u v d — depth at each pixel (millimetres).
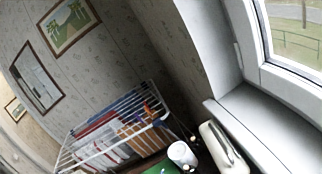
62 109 1062
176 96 1322
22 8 558
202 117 843
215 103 403
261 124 263
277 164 172
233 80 395
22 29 645
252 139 250
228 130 309
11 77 750
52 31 769
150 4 421
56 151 1789
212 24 303
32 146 1323
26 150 1125
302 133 173
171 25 378
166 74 1200
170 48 576
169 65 892
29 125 1470
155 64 1137
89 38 904
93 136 854
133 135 652
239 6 211
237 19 243
